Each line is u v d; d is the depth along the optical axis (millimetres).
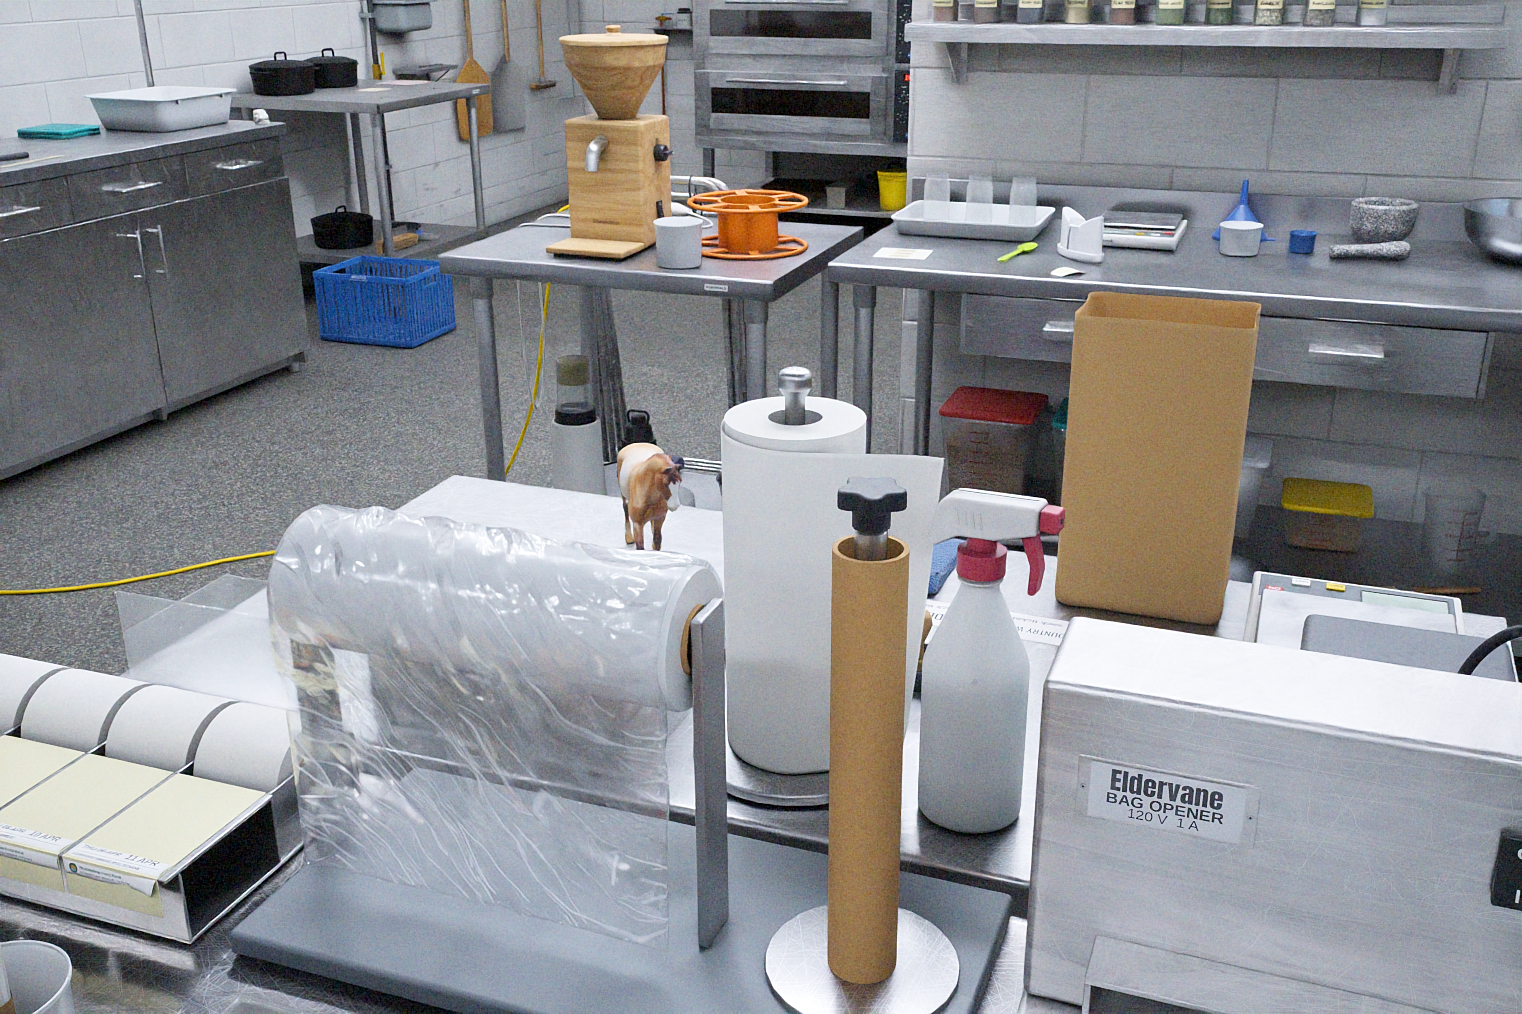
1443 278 2824
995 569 1050
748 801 1151
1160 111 3302
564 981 923
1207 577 1417
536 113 8536
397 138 7300
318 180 6771
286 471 4456
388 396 5175
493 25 7995
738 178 8874
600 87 3036
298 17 6513
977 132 3461
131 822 1021
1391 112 3140
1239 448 1369
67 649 3356
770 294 2878
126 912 1002
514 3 8169
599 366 3846
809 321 6145
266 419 4935
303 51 6570
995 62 3392
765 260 3054
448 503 1758
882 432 4774
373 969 936
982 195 3483
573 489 3404
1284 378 2780
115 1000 944
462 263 3105
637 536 1497
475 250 3163
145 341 4691
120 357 4601
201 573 3748
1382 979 780
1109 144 3365
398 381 5348
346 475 4421
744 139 7659
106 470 4472
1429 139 3132
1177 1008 814
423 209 7583
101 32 5506
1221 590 1421
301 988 952
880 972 911
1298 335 2744
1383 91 3132
